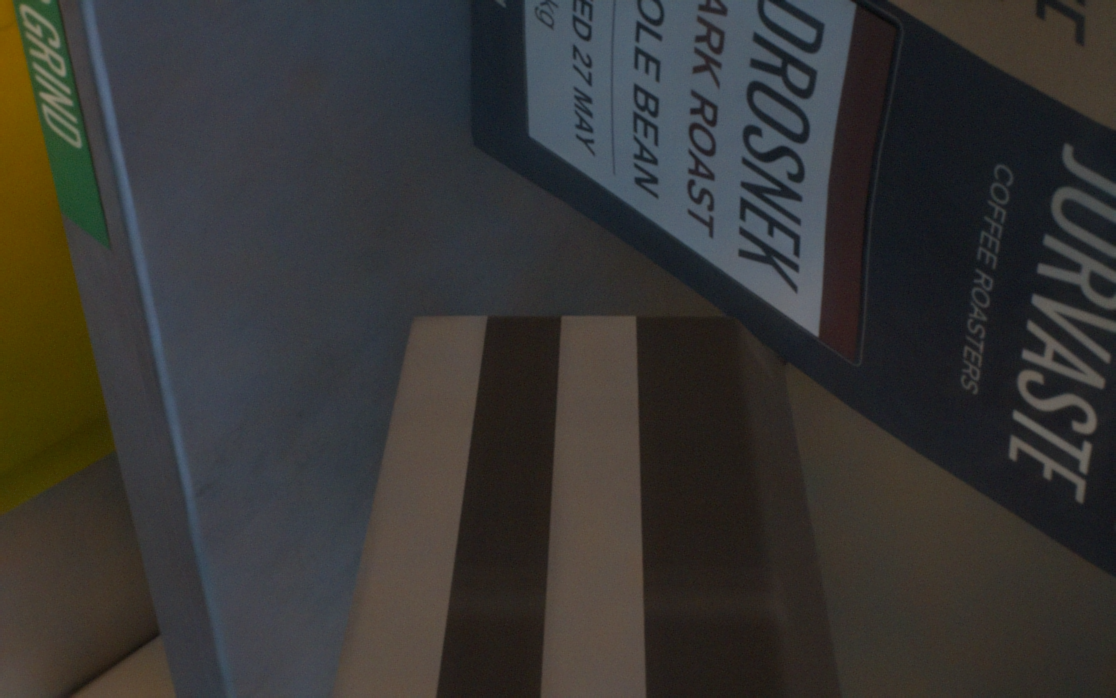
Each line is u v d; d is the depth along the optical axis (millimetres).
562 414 105
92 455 1339
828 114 641
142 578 1442
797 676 84
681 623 87
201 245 707
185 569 791
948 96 611
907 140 626
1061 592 888
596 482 98
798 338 697
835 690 87
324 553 822
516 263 815
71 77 662
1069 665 870
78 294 1277
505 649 85
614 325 115
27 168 1209
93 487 1373
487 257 803
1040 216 605
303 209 730
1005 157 606
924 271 643
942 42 606
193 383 734
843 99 635
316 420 783
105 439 1340
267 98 696
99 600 1424
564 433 103
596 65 698
